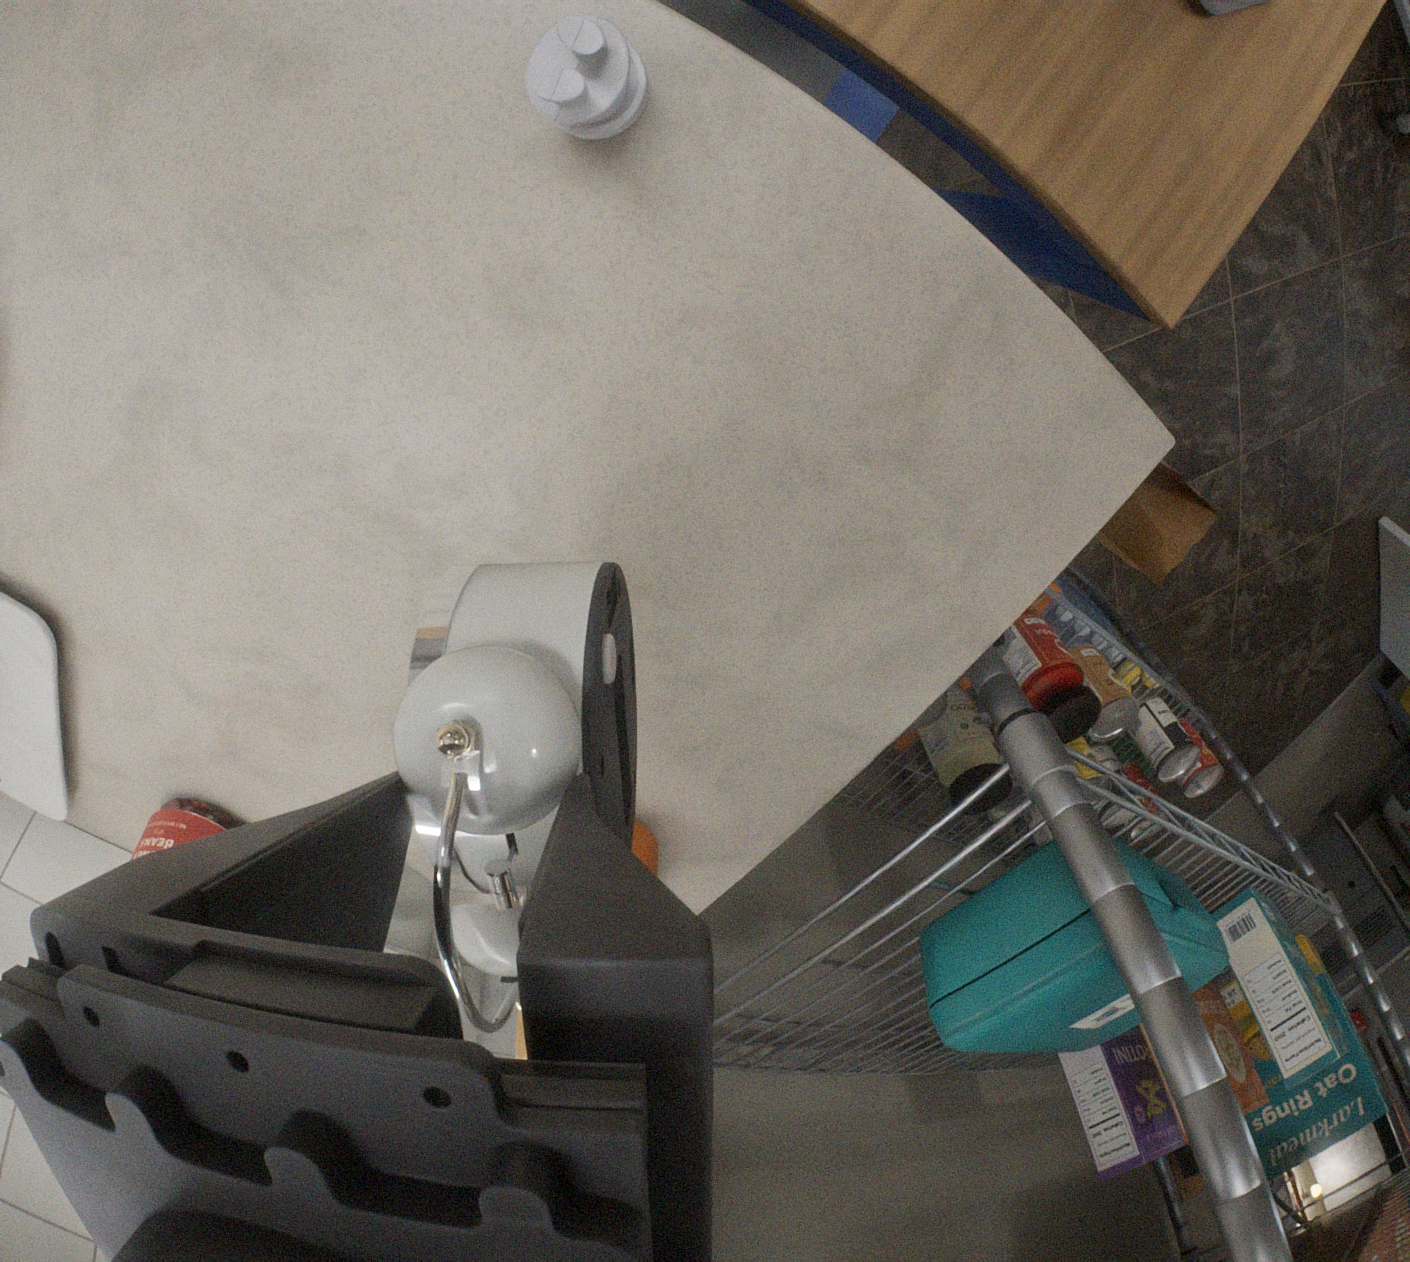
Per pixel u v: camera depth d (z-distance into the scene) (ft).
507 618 0.542
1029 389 0.865
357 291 0.706
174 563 0.895
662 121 0.630
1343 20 0.509
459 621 0.541
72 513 0.809
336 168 0.610
